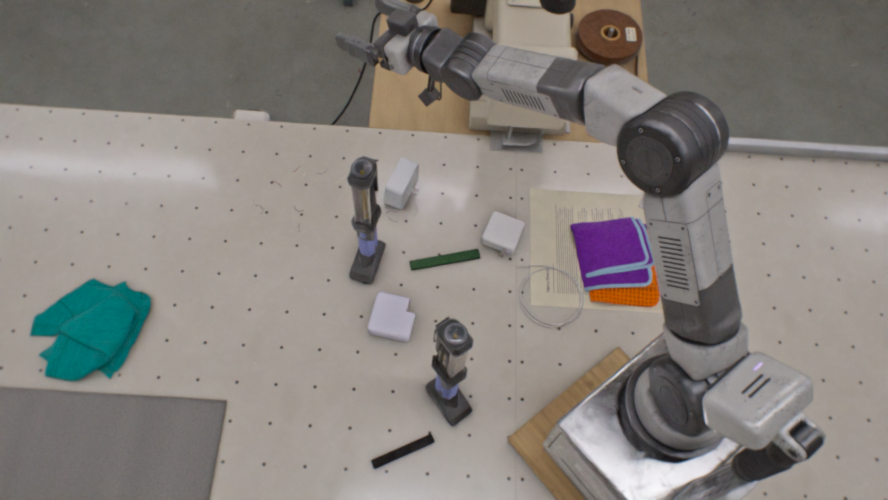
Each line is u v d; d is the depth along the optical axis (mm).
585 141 1694
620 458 1123
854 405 1441
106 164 1616
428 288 1515
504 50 999
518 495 1341
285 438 1369
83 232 1541
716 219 888
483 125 1677
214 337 1451
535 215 1601
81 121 1664
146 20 2839
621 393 1169
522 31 1478
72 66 2728
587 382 1423
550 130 1681
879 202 1651
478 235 1575
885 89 2831
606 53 1765
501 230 1548
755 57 2877
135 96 2679
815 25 2964
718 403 724
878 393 1453
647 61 2847
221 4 2890
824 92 2813
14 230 1537
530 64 961
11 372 1404
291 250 1541
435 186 1624
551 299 1515
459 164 1652
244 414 1386
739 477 821
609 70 889
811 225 1618
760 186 1658
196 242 1541
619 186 1643
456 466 1359
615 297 1513
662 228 896
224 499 1318
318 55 2796
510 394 1423
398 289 1512
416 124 1696
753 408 705
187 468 1333
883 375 1470
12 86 2677
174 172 1614
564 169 1658
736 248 1585
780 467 750
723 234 903
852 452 1399
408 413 1399
